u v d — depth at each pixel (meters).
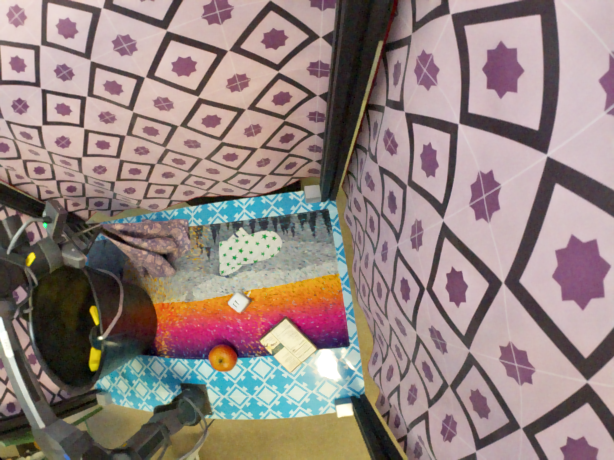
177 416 0.357
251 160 0.501
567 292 0.075
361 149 0.454
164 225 0.567
